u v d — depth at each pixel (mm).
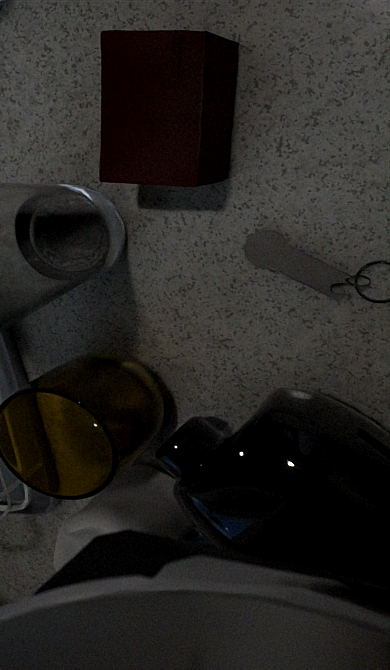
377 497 292
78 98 356
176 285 377
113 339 407
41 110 367
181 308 381
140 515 386
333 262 339
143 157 303
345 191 323
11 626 52
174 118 291
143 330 397
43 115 367
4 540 518
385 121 305
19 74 363
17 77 364
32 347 433
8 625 52
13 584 535
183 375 398
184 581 56
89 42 342
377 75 298
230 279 363
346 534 292
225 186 344
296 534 300
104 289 396
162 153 300
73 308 409
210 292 371
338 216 329
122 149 305
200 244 362
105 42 288
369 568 295
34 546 507
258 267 355
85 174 371
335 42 299
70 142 367
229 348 380
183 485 335
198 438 345
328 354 359
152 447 428
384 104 302
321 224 334
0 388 455
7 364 444
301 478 293
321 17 297
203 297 373
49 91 360
